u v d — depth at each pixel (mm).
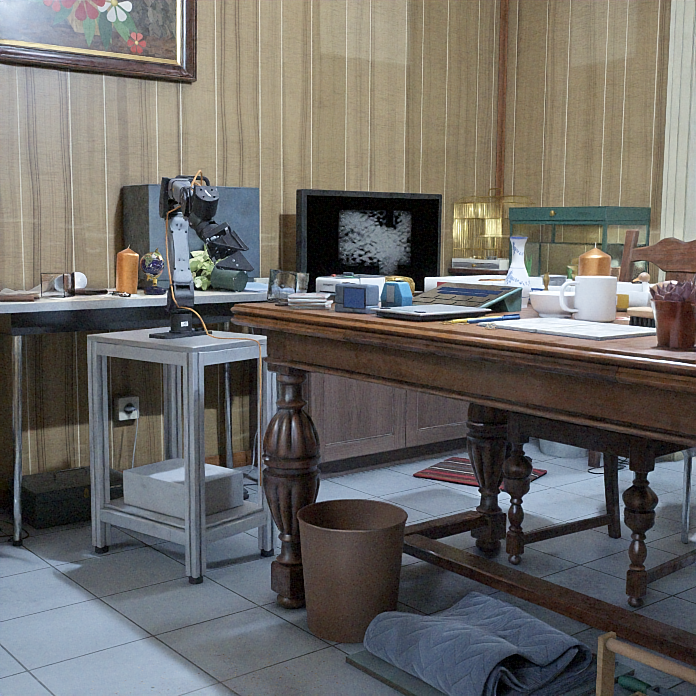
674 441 1562
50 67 3344
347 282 2244
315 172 4079
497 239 4792
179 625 2401
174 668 2167
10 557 2882
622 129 4212
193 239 3487
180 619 2437
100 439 2876
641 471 2471
